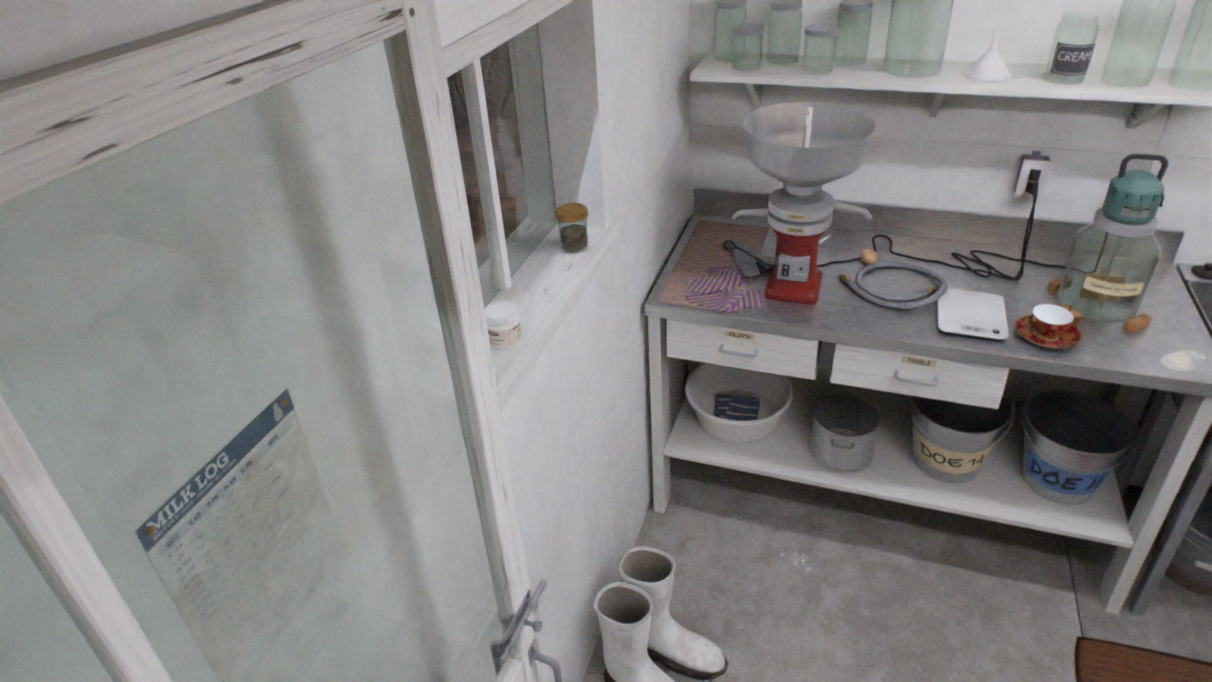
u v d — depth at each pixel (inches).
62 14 23.28
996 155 91.07
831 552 101.48
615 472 89.98
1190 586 93.52
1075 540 101.00
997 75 79.95
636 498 101.61
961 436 89.27
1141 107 81.26
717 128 100.49
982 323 81.09
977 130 90.29
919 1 85.19
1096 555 98.90
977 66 80.88
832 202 83.03
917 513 106.14
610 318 80.00
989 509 91.26
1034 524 89.10
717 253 97.88
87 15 24.01
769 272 93.39
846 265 93.80
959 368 80.56
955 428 99.98
